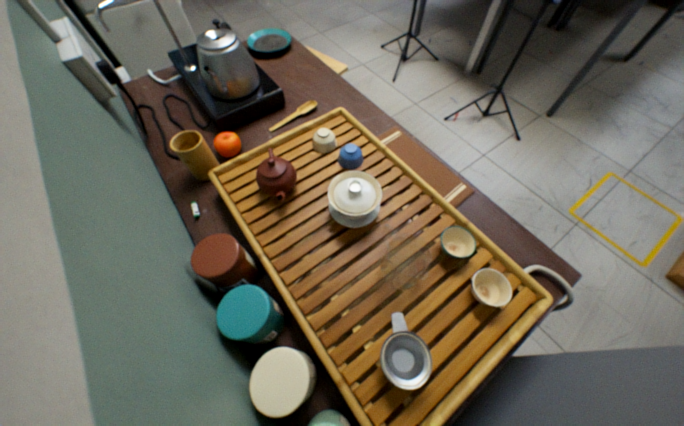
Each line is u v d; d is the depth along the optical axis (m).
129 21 0.992
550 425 0.345
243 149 0.687
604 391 0.328
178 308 0.316
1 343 0.124
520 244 0.556
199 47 0.619
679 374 0.275
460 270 0.469
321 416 0.361
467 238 0.472
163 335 0.253
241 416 0.301
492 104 1.721
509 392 0.486
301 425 0.403
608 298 1.206
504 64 2.136
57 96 0.359
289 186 0.516
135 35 1.029
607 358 0.373
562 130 1.756
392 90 1.960
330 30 2.390
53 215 0.210
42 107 0.301
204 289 0.448
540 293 0.442
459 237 0.485
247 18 2.490
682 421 0.235
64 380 0.141
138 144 0.639
